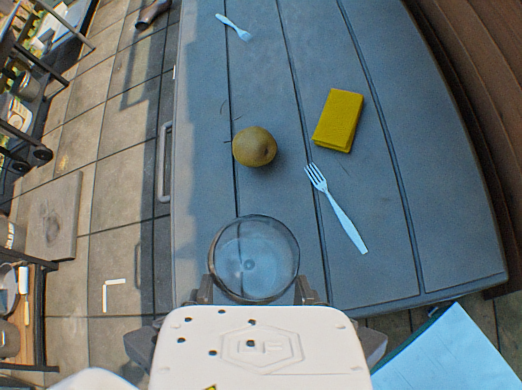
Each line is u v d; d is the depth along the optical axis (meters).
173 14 2.136
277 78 0.761
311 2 0.810
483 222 0.495
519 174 0.518
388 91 0.644
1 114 1.813
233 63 0.831
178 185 0.766
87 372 0.058
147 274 1.494
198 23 0.953
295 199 0.647
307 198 0.638
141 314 1.440
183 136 0.810
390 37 0.684
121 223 1.657
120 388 0.060
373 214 0.580
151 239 1.549
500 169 0.622
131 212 1.653
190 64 0.895
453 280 0.488
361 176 0.611
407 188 0.570
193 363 0.140
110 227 1.679
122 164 1.796
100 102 2.100
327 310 0.188
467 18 0.543
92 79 2.259
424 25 0.897
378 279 0.540
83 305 1.591
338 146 0.631
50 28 2.353
